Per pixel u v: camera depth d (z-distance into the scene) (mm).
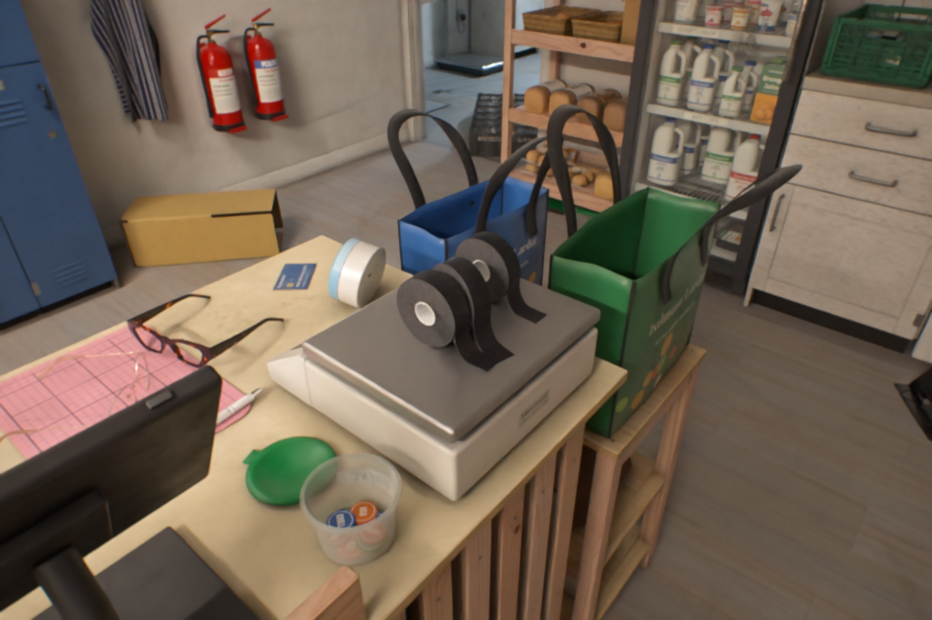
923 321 2169
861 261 2201
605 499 1067
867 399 2094
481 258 764
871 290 2220
